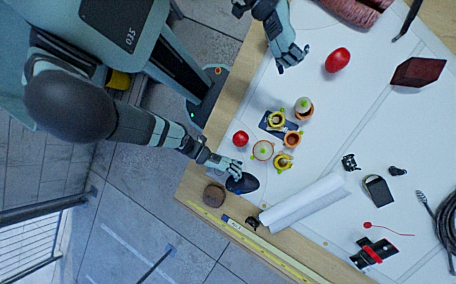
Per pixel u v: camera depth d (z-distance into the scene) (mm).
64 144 1610
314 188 514
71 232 2311
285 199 565
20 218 1561
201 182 683
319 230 576
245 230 653
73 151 1720
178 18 1382
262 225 635
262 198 617
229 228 679
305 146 546
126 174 1834
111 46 364
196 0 1317
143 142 293
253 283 1581
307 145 543
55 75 170
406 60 415
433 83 432
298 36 502
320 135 528
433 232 482
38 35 300
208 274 1731
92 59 361
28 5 269
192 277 1794
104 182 1957
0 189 1364
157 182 1725
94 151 1923
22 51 1039
